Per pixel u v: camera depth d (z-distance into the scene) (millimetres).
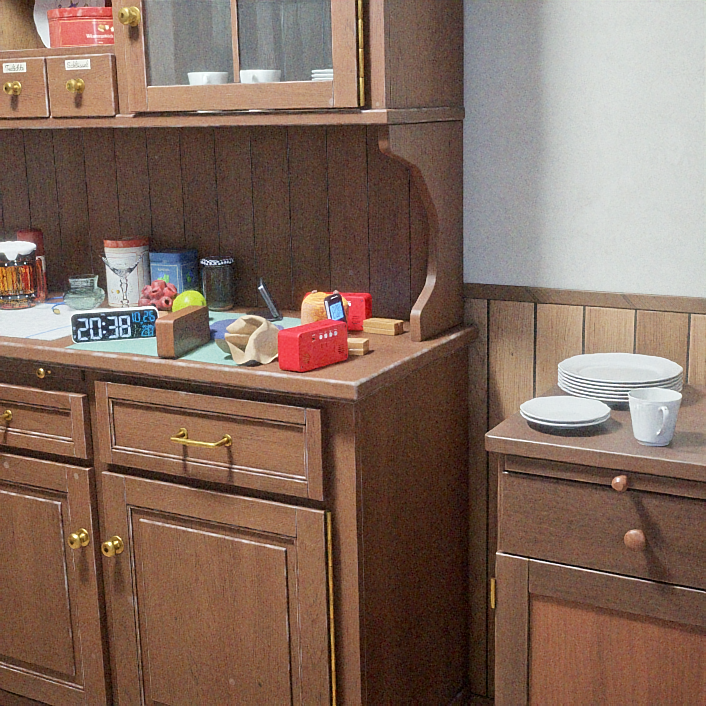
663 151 1967
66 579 2205
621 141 2000
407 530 2038
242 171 2379
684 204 1969
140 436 2034
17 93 2199
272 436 1887
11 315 2390
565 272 2102
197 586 2035
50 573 2221
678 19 1909
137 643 2143
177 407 1970
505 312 2172
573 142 2043
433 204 2041
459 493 2245
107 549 2103
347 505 1858
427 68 1965
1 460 2220
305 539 1889
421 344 2024
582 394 1906
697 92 1919
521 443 1711
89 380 2087
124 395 2023
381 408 1900
